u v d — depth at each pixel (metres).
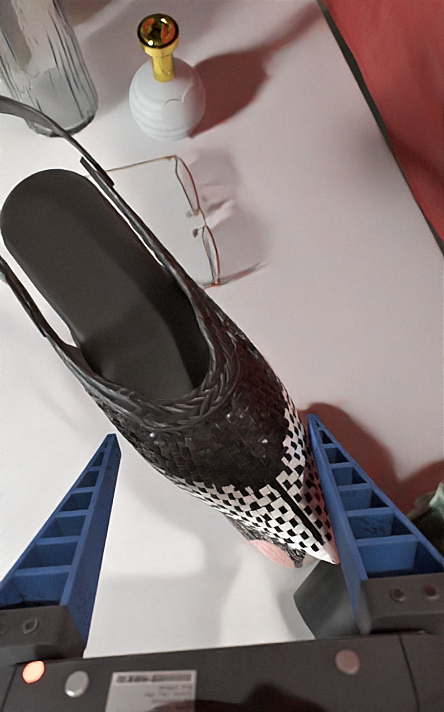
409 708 0.117
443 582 0.145
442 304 0.469
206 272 0.477
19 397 0.456
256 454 0.211
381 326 0.465
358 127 0.506
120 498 0.438
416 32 0.414
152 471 0.442
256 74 0.519
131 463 0.443
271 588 0.422
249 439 0.209
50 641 0.143
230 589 0.422
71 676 0.129
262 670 0.126
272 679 0.124
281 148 0.502
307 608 0.361
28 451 0.446
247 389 0.210
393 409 0.450
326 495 0.197
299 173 0.496
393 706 0.117
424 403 0.451
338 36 0.802
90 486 0.212
